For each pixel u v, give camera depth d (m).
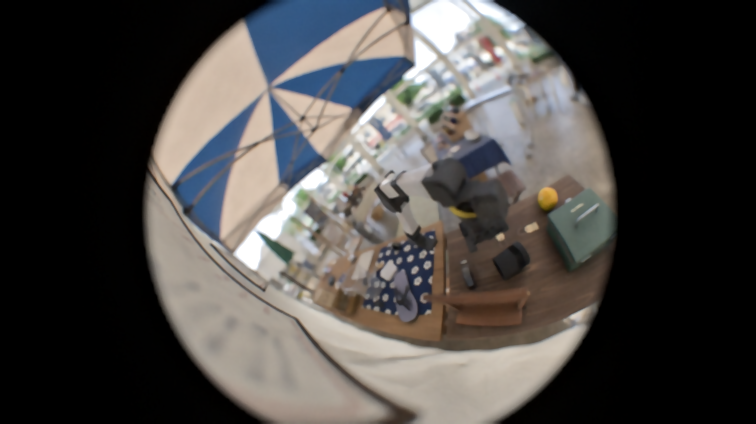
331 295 0.851
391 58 1.344
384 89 1.893
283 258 2.603
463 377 0.196
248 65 0.324
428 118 4.613
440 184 0.218
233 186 1.127
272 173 1.833
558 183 0.213
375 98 2.050
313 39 0.474
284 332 0.113
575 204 0.115
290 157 2.096
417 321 0.422
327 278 1.322
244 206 1.452
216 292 0.066
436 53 2.787
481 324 0.221
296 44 0.441
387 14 0.377
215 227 0.899
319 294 0.996
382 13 0.358
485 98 0.974
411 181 0.285
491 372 0.156
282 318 0.171
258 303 0.158
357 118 2.408
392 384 0.156
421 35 2.292
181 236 0.061
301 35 0.364
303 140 2.230
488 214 0.187
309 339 0.136
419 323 0.410
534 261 0.211
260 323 0.091
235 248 1.240
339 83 1.471
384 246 0.977
